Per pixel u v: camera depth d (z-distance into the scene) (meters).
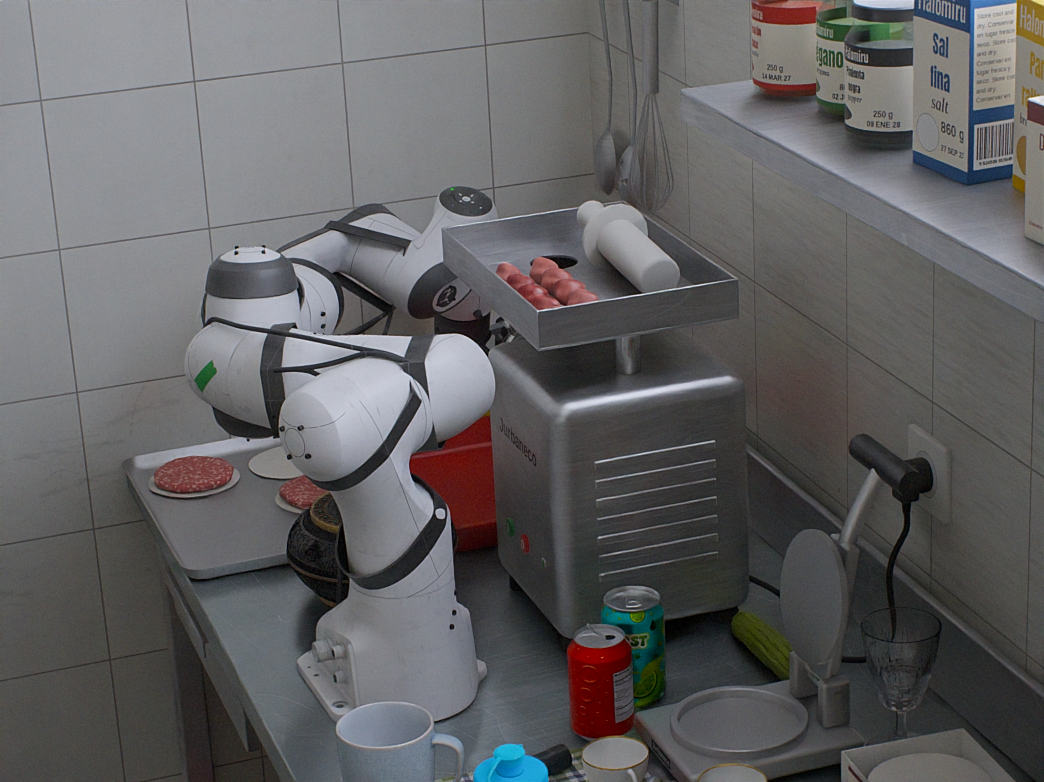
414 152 3.322
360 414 2.416
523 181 3.389
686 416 2.628
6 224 3.169
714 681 2.622
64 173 3.172
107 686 3.428
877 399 2.660
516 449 2.717
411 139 3.315
